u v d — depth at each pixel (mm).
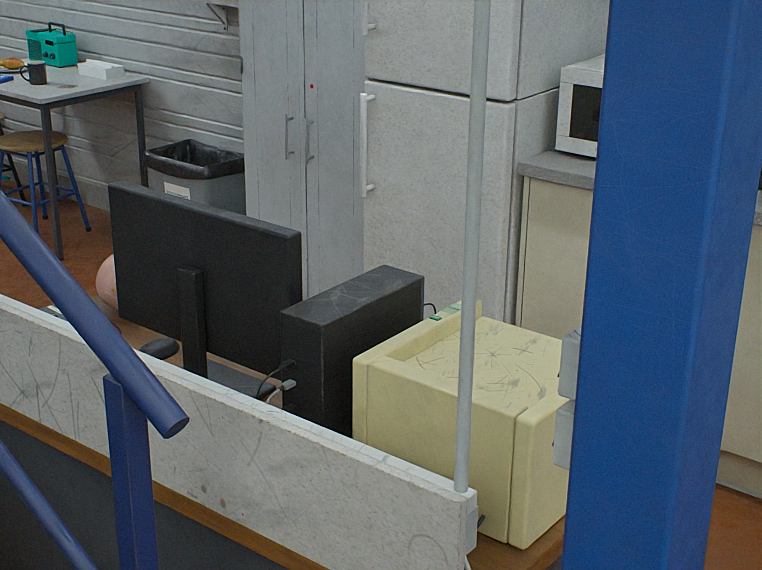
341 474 1656
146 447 1513
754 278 3040
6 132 6069
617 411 1113
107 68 5096
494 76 3276
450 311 2079
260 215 4342
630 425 1108
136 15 5134
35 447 2238
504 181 3371
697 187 990
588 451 1150
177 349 2452
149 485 1535
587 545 1187
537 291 3500
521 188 3461
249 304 2101
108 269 2582
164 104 5195
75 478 2176
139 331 2557
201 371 2222
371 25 3477
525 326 3569
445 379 1822
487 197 3419
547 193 3371
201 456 1862
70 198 5880
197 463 1875
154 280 2262
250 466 1788
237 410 1766
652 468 1107
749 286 3056
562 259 3407
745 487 3320
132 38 5218
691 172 989
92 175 5702
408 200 3618
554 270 3437
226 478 1837
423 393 1814
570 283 3415
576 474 1168
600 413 1126
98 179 5680
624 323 1078
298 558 1780
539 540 1818
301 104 4030
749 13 943
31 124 5914
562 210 3356
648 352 1071
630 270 1056
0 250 5165
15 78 5110
